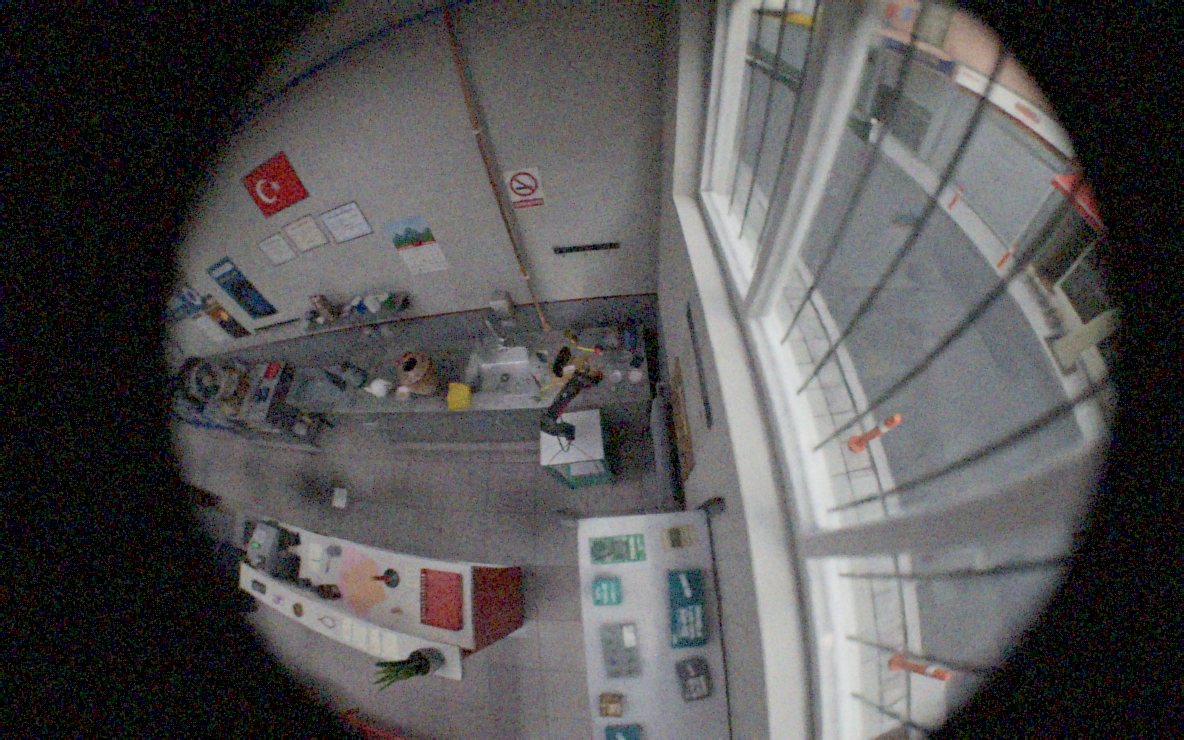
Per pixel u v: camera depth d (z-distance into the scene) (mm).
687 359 1172
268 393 2074
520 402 2089
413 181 1260
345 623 1063
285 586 1192
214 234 984
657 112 1169
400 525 2368
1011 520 141
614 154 1327
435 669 970
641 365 2229
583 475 2494
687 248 1011
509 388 2333
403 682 1547
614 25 841
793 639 450
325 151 968
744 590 586
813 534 490
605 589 764
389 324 2098
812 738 317
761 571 531
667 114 1068
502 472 2699
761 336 766
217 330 1684
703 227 1062
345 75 724
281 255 1347
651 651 722
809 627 448
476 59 868
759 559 545
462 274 1828
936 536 224
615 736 541
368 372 2215
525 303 2115
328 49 594
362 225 1379
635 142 1285
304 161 957
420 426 2382
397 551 2159
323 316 1779
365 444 2772
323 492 2438
